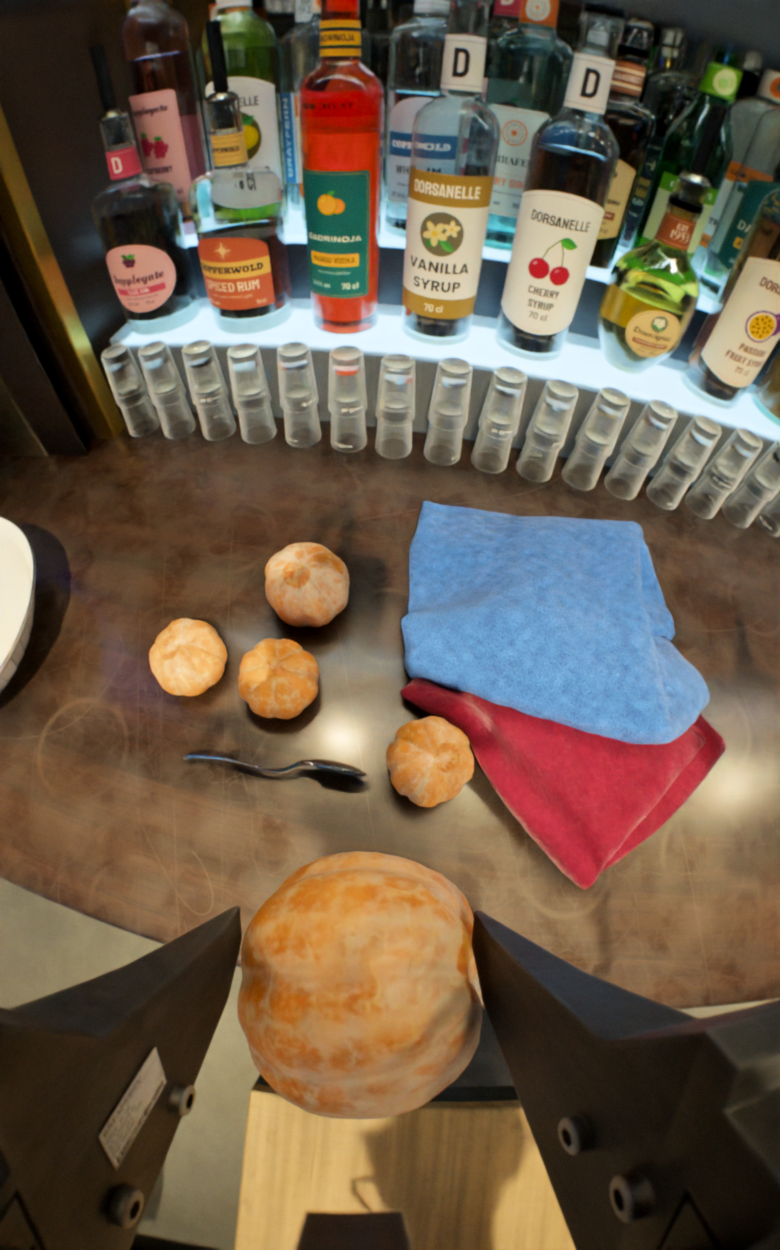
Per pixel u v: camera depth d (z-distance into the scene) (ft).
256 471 1.559
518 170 1.080
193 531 1.424
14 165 0.805
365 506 1.485
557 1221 0.660
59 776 1.031
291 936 0.281
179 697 1.154
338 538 1.418
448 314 1.294
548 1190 0.708
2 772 1.021
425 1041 0.240
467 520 1.429
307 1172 0.741
